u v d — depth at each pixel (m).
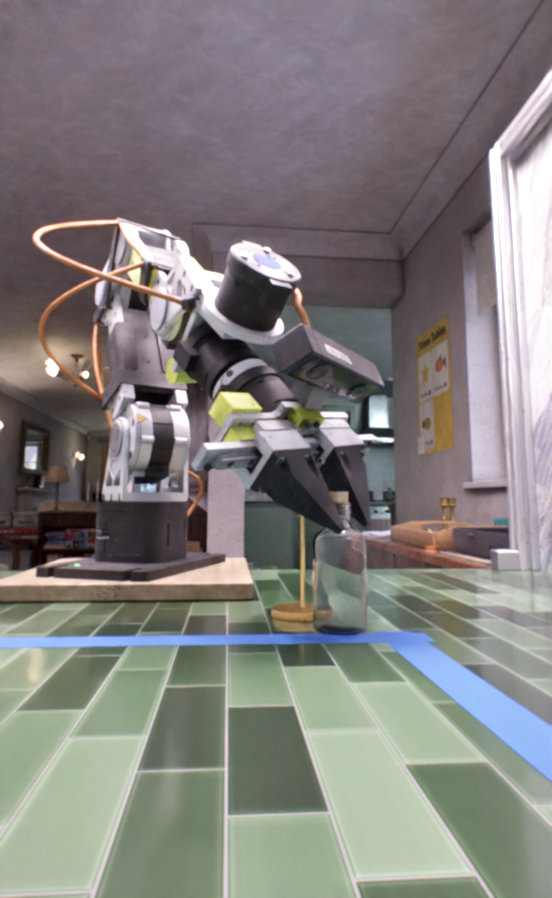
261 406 0.465
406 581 0.695
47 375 6.687
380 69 1.938
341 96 2.067
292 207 2.849
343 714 0.259
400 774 0.202
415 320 3.001
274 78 1.980
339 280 3.160
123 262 0.697
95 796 0.186
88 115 2.173
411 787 0.193
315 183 2.633
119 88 2.030
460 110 2.139
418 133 2.274
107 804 0.181
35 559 6.495
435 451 2.692
